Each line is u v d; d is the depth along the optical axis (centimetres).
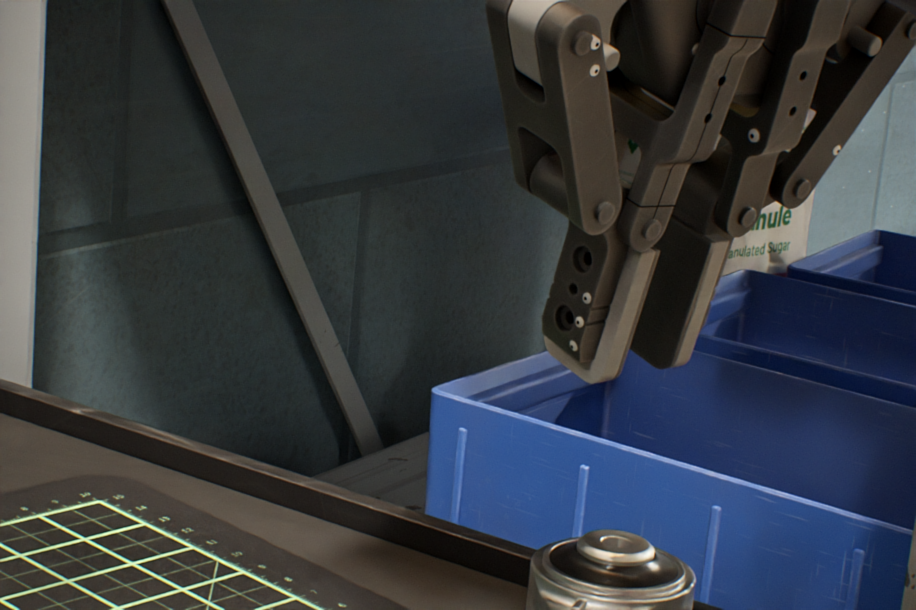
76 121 89.1
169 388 98.7
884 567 71.9
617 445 77.6
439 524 68.9
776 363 93.1
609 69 43.1
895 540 71.5
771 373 89.8
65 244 90.3
